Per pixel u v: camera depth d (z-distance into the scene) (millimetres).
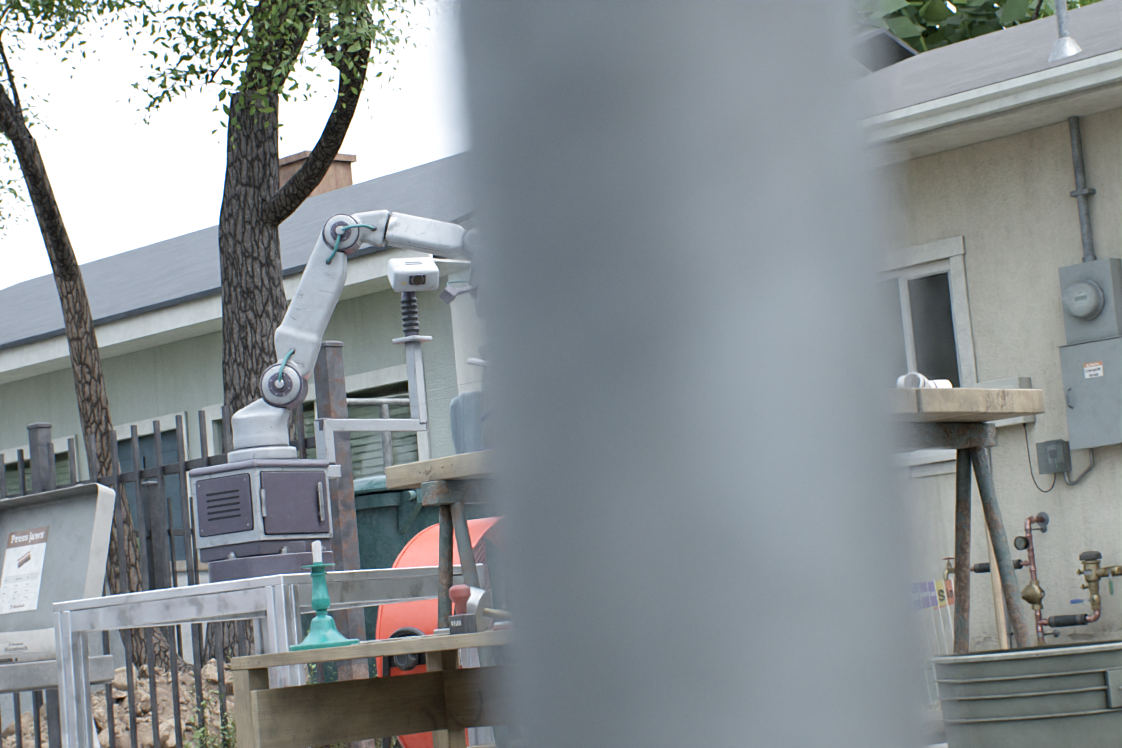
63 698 4408
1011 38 14482
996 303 12048
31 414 18869
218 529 4442
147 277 19910
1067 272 11655
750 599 112
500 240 118
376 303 16136
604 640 113
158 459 7985
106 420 11010
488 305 120
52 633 5622
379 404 12341
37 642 5593
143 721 9127
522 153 116
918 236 12376
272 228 10760
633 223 114
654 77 114
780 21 117
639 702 113
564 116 116
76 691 4398
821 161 116
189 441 17506
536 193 116
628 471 113
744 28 116
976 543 12114
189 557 7863
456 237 124
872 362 117
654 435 113
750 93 115
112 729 8145
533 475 116
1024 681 3315
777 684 112
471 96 121
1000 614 10241
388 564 7815
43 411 18760
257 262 10708
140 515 8051
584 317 115
